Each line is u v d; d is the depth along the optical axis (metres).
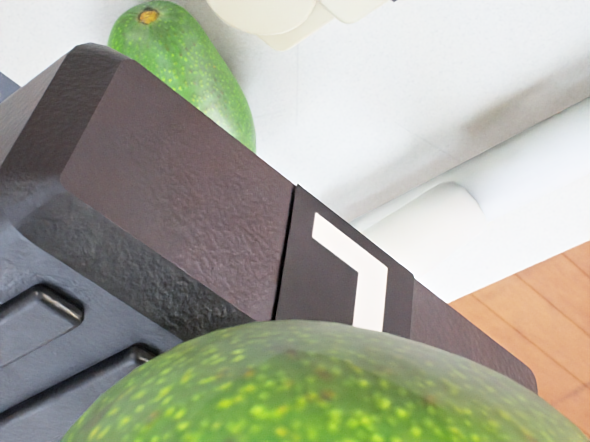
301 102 0.485
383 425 0.078
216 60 0.444
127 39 0.433
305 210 0.138
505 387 0.087
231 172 0.132
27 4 0.464
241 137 0.448
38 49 0.480
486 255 0.541
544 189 0.463
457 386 0.083
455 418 0.080
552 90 0.465
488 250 0.538
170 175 0.125
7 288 0.120
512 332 1.819
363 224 0.507
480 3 0.438
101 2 0.459
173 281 0.121
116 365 0.125
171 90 0.130
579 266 1.689
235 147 0.134
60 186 0.114
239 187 0.132
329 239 0.139
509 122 0.480
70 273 0.117
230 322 0.124
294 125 0.495
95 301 0.119
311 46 0.463
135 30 0.433
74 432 0.090
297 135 0.499
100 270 0.117
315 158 0.508
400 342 0.091
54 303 0.118
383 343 0.088
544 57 0.453
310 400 0.079
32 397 0.134
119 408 0.086
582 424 1.980
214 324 0.124
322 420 0.078
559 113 0.456
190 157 0.128
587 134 0.443
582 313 1.766
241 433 0.078
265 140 0.503
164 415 0.082
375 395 0.080
